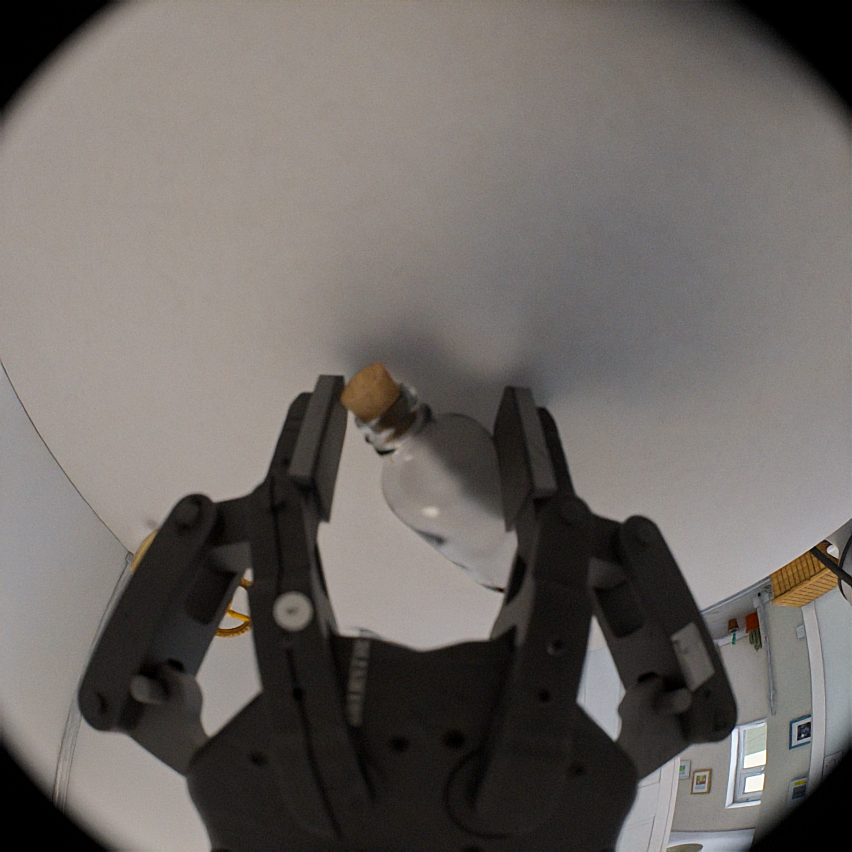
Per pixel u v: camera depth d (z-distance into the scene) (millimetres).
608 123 56
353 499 179
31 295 114
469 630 322
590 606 57
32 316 126
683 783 1898
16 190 67
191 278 103
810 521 133
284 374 127
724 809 1206
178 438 175
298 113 64
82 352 140
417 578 239
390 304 101
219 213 85
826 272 57
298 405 97
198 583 74
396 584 256
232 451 171
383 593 277
